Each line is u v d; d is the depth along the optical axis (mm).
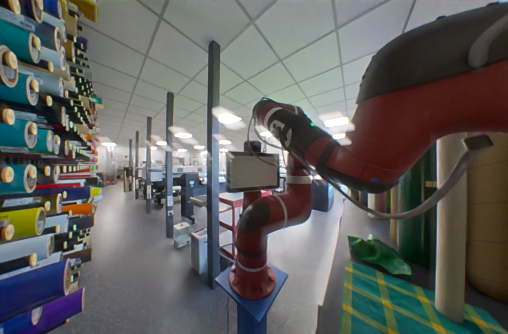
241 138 6408
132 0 963
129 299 1172
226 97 2495
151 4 994
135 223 2781
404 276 392
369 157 153
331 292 350
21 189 377
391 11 1025
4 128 353
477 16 85
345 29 1185
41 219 441
